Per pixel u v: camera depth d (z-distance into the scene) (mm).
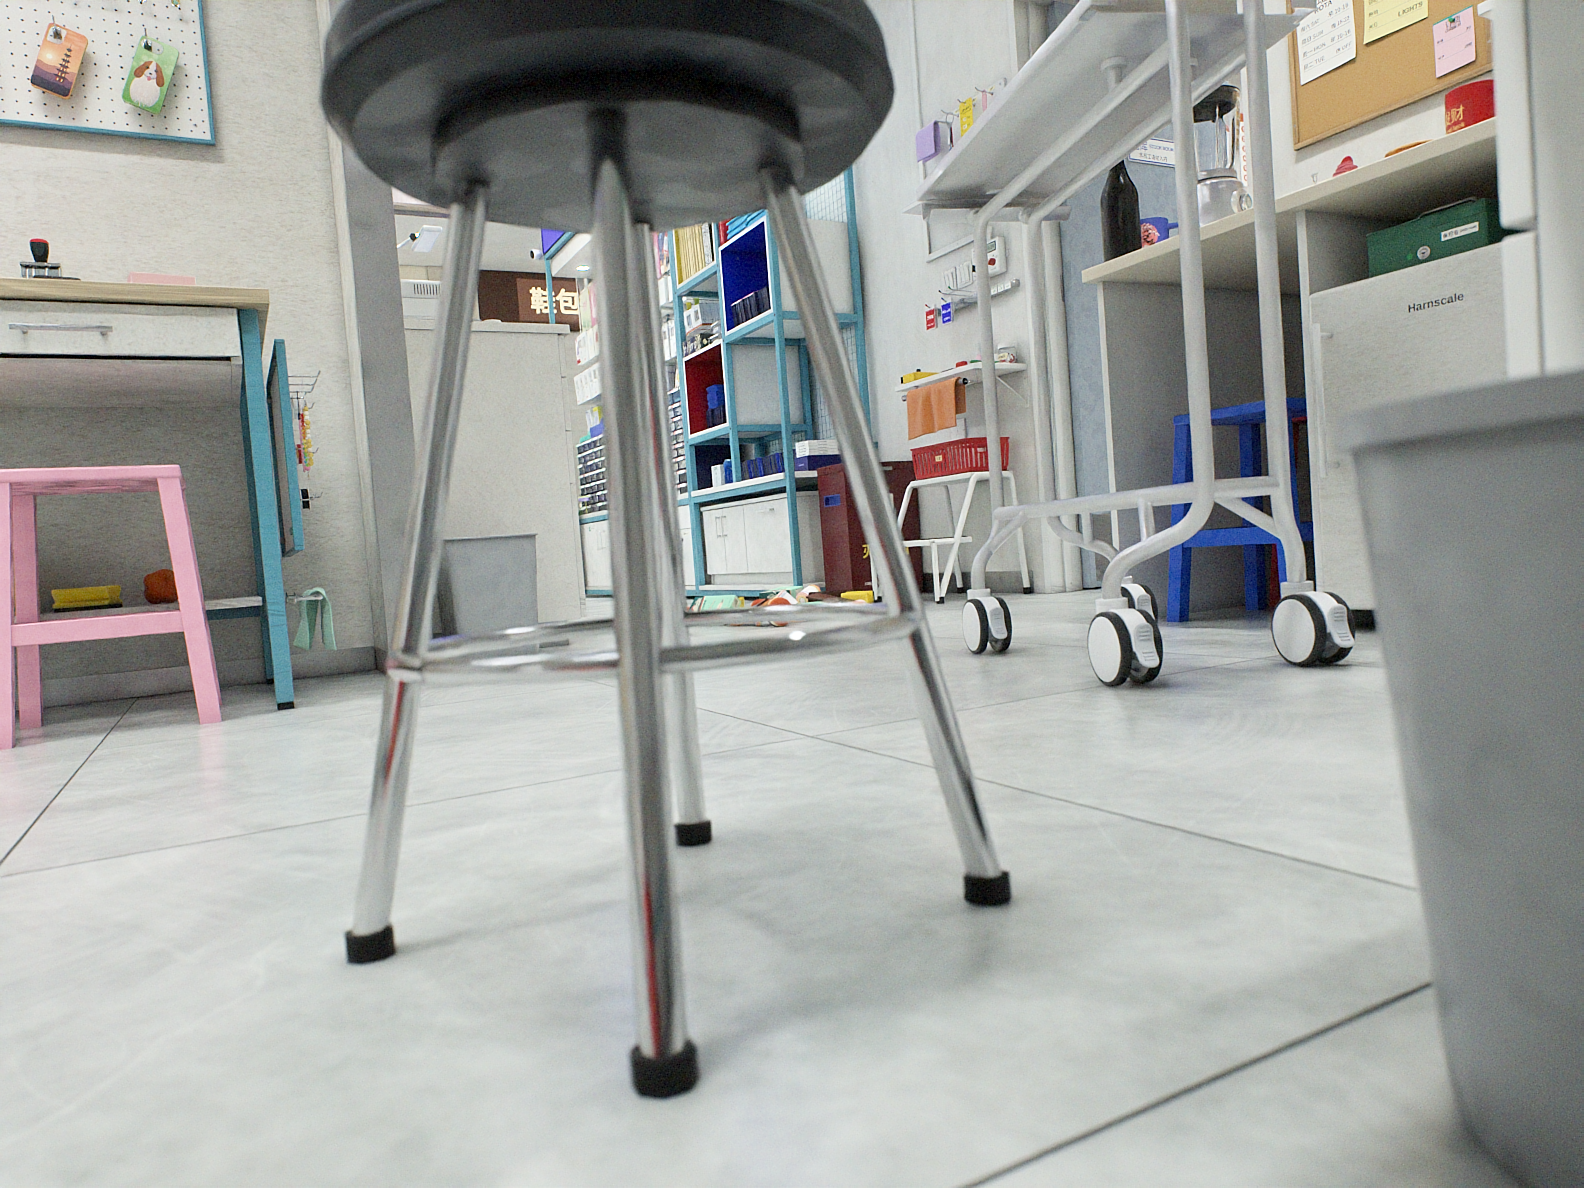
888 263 4313
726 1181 381
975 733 1197
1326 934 561
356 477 2597
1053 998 509
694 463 5176
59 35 2294
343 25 515
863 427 631
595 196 520
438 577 2666
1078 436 3623
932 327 3931
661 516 759
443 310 615
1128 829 779
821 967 568
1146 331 2425
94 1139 445
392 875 632
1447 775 347
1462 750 338
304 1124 444
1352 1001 483
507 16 474
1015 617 2738
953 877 700
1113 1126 397
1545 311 513
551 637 751
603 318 508
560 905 704
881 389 4436
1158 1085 424
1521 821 321
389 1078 479
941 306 3873
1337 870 658
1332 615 1464
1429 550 338
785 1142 403
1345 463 1868
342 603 2582
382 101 534
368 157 603
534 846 857
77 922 746
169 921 733
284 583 2522
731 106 544
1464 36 2303
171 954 665
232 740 1586
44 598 2300
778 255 4301
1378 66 2474
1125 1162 375
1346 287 1840
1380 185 1805
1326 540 1913
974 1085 435
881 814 875
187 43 2408
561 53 498
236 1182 404
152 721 1900
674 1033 450
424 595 622
